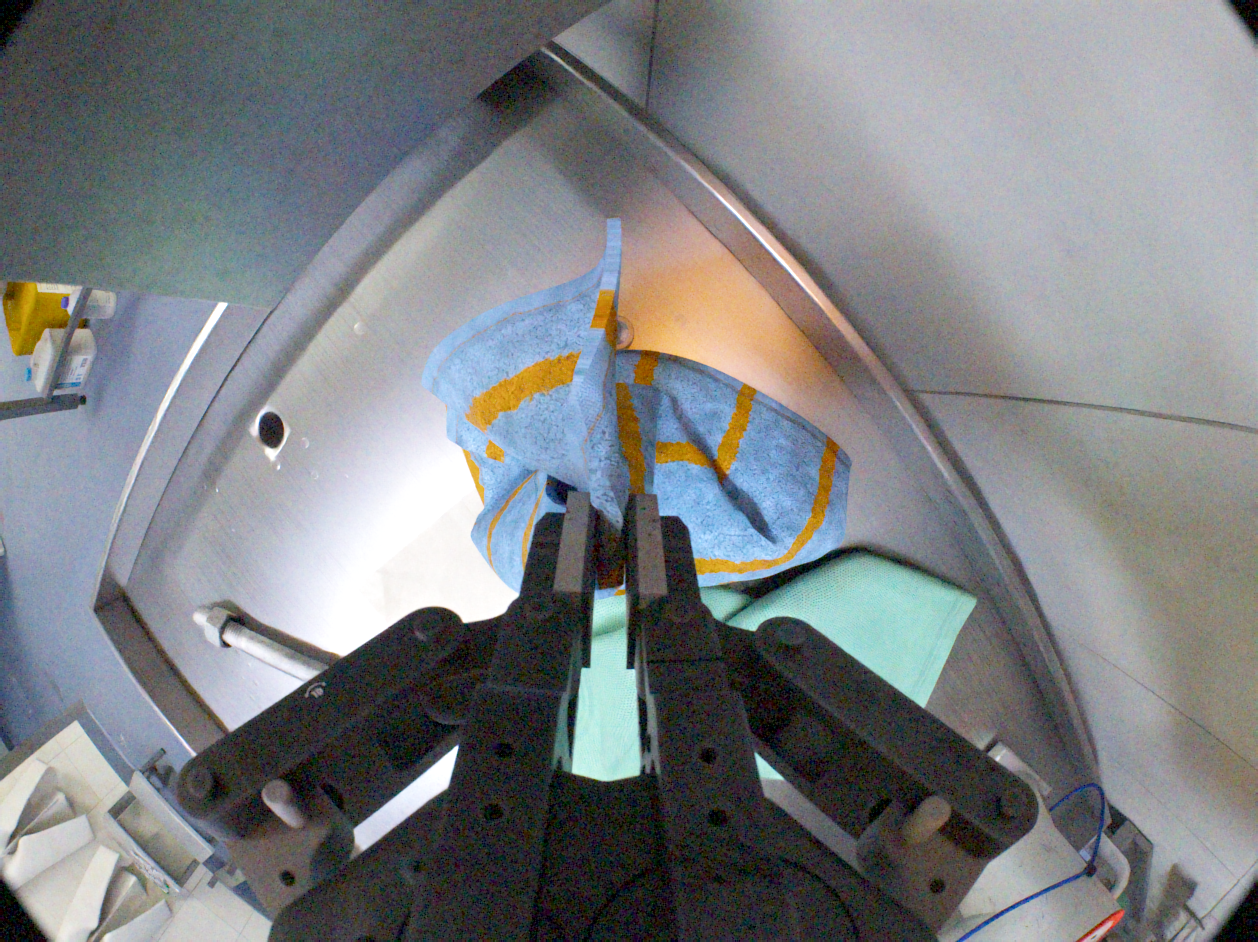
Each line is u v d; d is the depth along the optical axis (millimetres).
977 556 301
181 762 1267
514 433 148
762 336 305
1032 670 333
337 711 63
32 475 1084
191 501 319
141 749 1270
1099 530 222
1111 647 272
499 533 217
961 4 88
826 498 277
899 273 256
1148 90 54
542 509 158
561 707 66
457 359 169
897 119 161
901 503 319
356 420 311
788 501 266
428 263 298
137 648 316
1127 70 56
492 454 292
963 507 270
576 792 58
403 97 72
